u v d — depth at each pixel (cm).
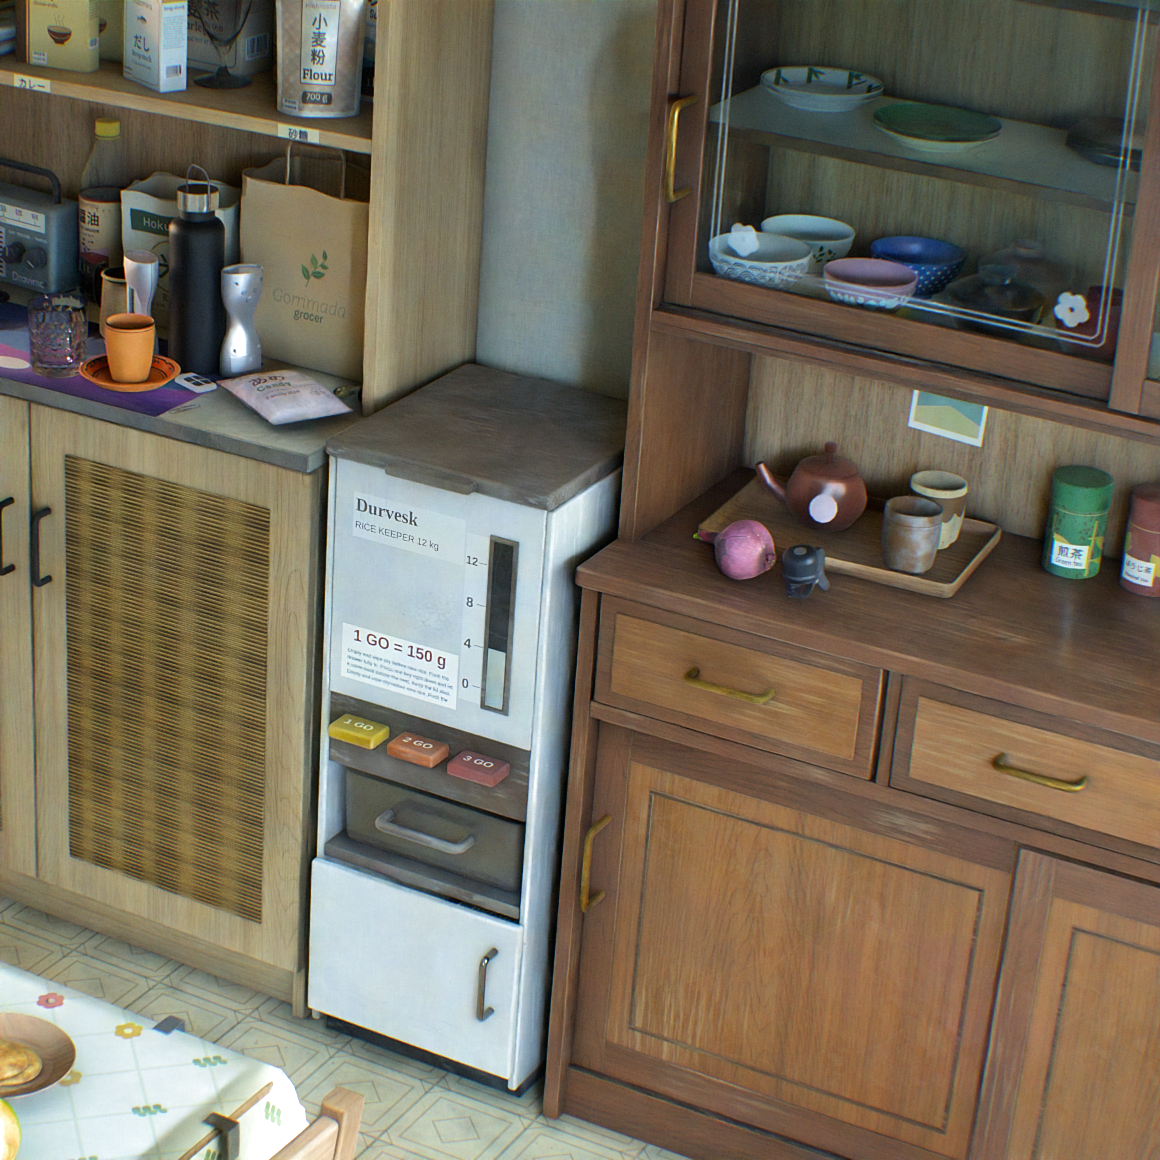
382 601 348.9
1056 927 316.8
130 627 373.1
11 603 383.5
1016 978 321.5
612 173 361.0
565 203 366.2
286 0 351.6
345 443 342.6
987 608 325.7
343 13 351.4
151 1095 244.6
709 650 326.9
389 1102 366.7
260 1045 377.8
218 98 362.4
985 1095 329.1
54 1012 256.1
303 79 353.9
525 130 365.5
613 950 353.8
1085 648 316.4
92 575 373.6
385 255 352.1
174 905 386.8
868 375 314.8
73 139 403.5
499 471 336.0
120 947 399.4
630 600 330.7
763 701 322.0
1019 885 317.2
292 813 369.8
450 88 356.2
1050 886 315.1
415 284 360.9
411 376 366.1
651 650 331.0
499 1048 361.6
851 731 320.6
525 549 335.2
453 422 350.7
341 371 373.5
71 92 367.8
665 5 312.4
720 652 326.2
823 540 341.5
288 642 360.3
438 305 367.8
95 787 386.6
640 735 340.2
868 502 351.4
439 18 349.2
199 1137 239.1
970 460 347.2
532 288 373.2
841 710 320.3
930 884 326.3
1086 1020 318.8
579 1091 363.1
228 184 391.9
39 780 392.3
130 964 395.3
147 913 390.1
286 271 373.2
